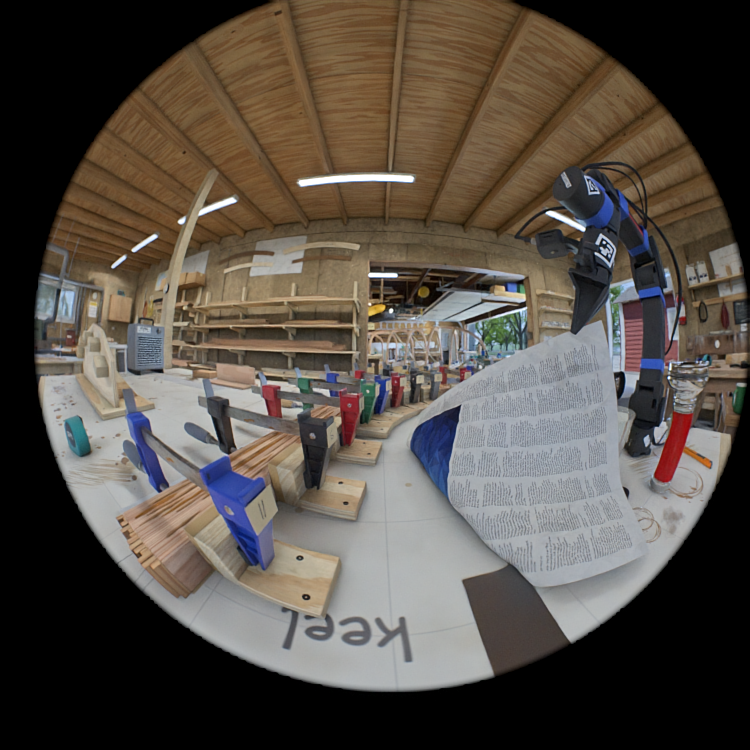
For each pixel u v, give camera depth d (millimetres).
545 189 1487
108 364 160
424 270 4038
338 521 172
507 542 100
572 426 180
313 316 2568
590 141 555
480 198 2013
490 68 345
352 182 1851
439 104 786
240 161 1117
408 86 639
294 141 1096
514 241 2801
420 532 158
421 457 293
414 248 2691
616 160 534
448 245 2722
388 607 58
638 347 3195
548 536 82
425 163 1529
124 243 1079
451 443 257
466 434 254
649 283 168
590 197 124
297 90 560
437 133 1108
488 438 231
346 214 2573
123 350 1853
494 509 143
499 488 168
